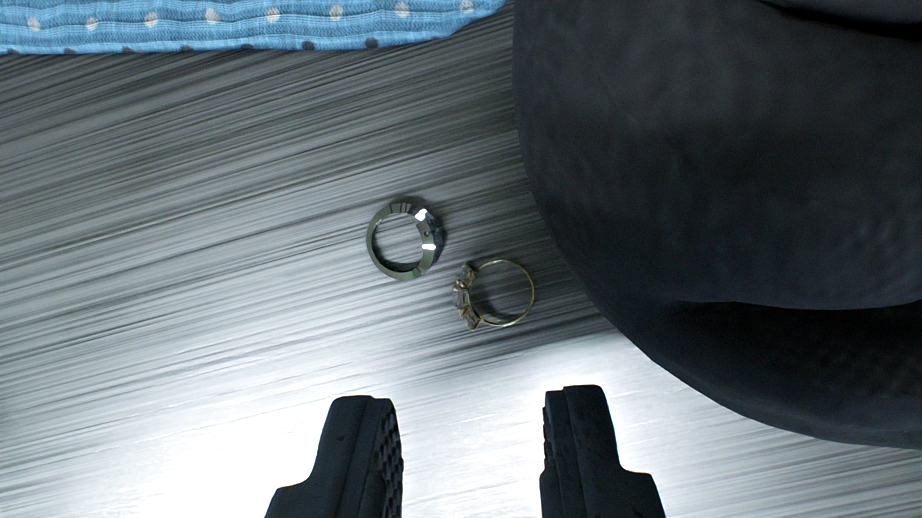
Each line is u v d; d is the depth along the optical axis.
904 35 0.089
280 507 0.097
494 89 0.178
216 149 0.188
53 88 0.192
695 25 0.082
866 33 0.079
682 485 0.185
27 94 0.193
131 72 0.188
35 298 0.200
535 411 0.187
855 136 0.074
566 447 0.104
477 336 0.186
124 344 0.198
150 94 0.189
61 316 0.200
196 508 0.202
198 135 0.188
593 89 0.091
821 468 0.180
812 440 0.179
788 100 0.077
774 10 0.081
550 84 0.098
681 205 0.085
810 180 0.076
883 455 0.178
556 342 0.184
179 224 0.192
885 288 0.079
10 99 0.193
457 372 0.188
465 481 0.192
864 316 0.090
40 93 0.192
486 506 0.192
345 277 0.188
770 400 0.094
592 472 0.098
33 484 0.207
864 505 0.180
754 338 0.092
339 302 0.190
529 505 0.190
